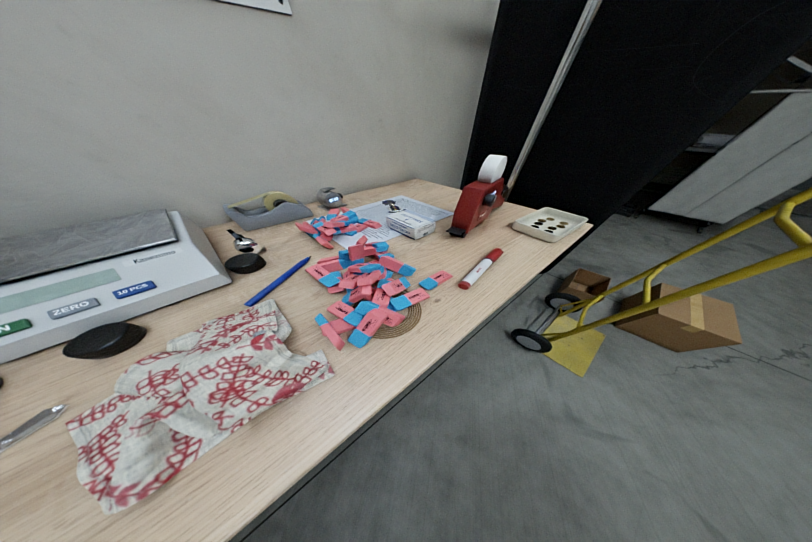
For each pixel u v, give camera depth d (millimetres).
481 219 392
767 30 277
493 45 472
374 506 634
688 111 357
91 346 192
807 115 1300
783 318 1191
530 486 667
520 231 392
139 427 128
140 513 124
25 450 147
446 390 890
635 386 903
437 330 225
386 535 591
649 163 431
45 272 221
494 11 467
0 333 183
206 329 213
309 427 157
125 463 122
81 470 134
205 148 335
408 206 492
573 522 610
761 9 269
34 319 196
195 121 309
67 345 192
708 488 664
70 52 223
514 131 549
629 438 763
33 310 199
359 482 674
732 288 1384
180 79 276
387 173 596
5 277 201
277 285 275
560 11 374
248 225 389
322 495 651
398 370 191
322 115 402
